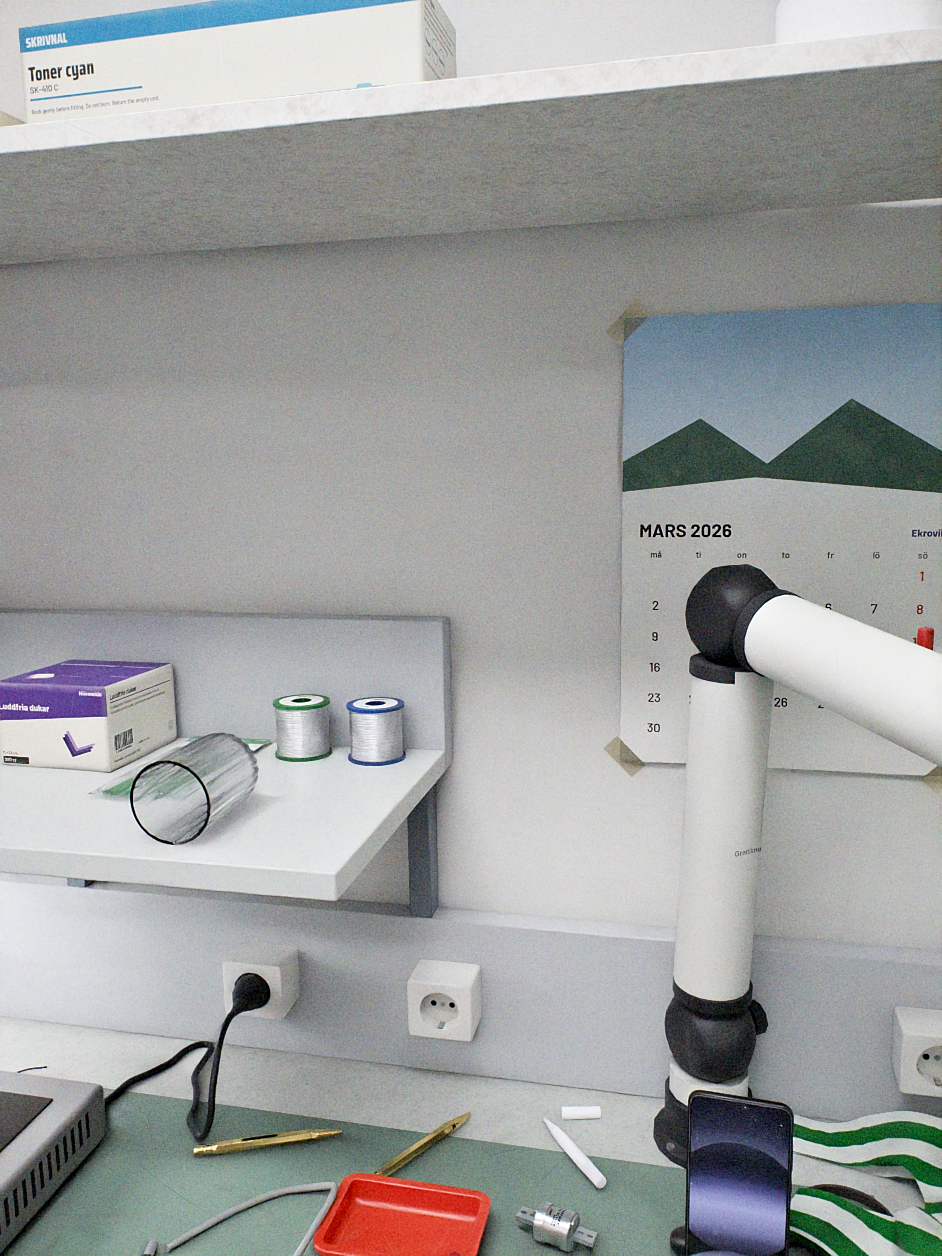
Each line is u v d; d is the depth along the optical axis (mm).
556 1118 976
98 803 853
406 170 733
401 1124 971
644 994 989
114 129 660
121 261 1028
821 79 571
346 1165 912
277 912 1069
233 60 829
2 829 794
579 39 896
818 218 875
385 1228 830
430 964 1027
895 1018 927
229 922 1084
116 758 947
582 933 994
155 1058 1087
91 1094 923
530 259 936
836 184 788
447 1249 807
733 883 860
